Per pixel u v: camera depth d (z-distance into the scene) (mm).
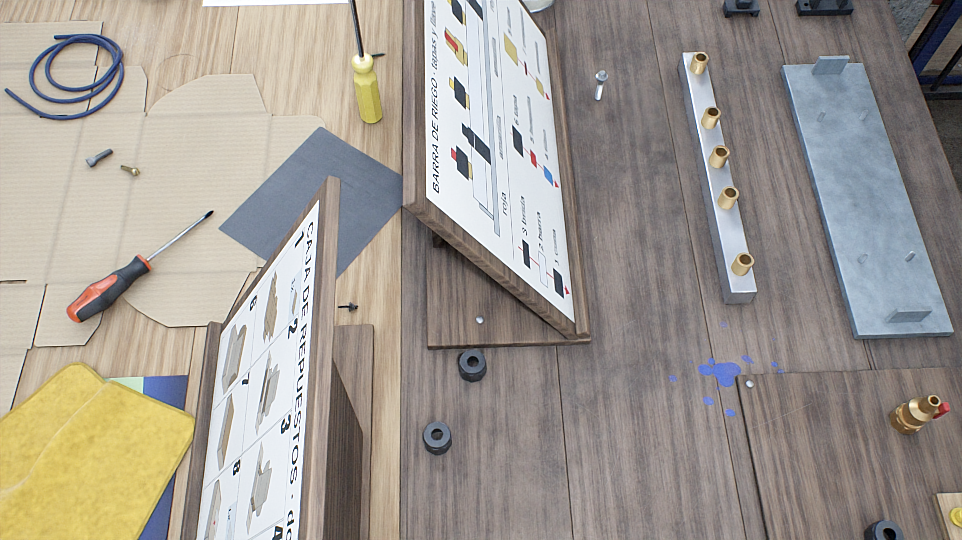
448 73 787
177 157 1044
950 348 933
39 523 828
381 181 1032
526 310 937
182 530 799
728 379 912
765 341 935
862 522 832
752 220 1011
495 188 814
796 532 827
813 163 1038
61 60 1118
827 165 1037
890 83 1117
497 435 880
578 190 1030
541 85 1038
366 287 963
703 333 939
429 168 697
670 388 907
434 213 684
